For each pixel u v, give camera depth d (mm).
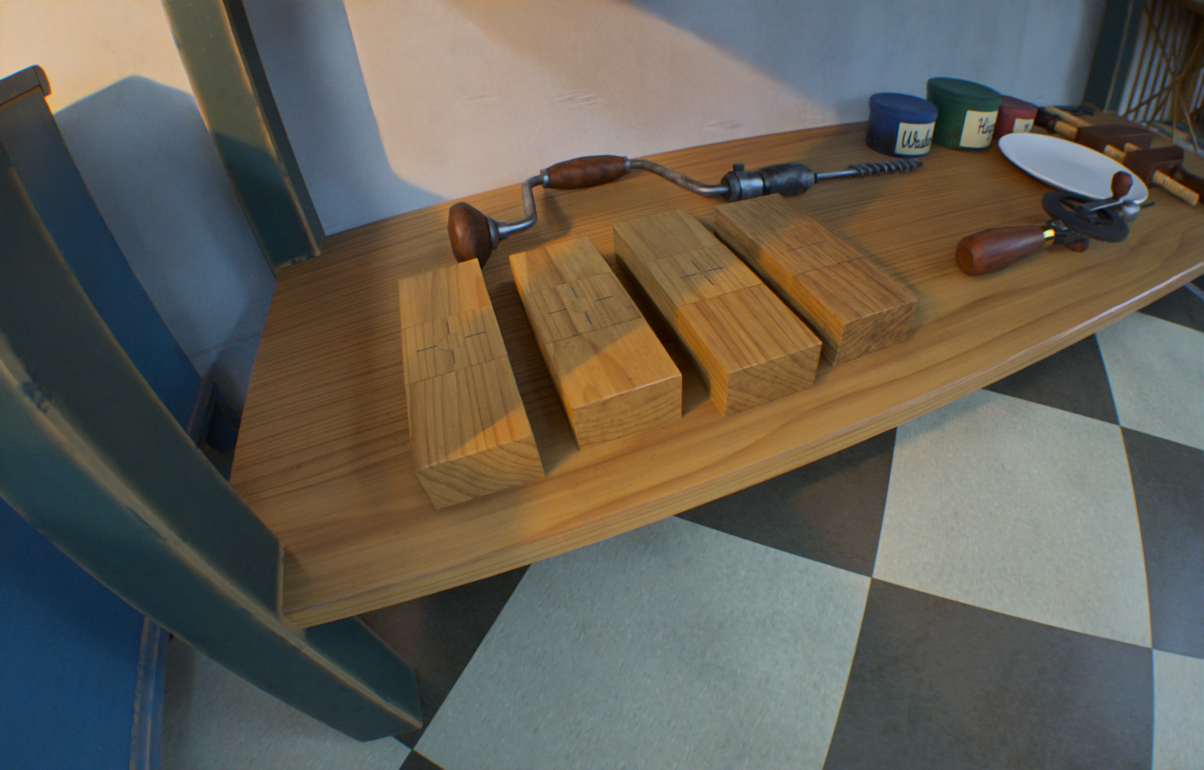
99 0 361
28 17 329
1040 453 540
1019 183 562
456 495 303
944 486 529
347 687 315
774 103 707
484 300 388
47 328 142
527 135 634
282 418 372
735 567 495
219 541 225
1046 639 392
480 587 501
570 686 426
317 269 532
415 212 603
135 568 191
